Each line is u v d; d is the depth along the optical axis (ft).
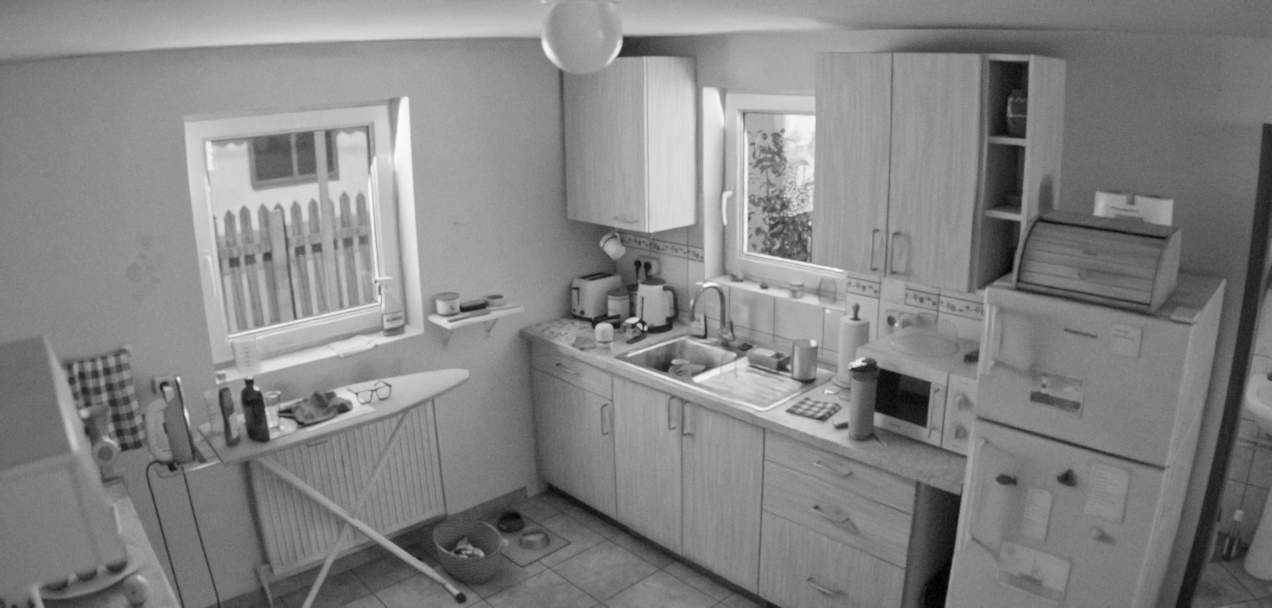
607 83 11.164
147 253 8.137
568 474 12.112
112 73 7.540
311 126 9.777
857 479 8.260
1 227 6.924
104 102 7.532
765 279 11.699
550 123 11.939
